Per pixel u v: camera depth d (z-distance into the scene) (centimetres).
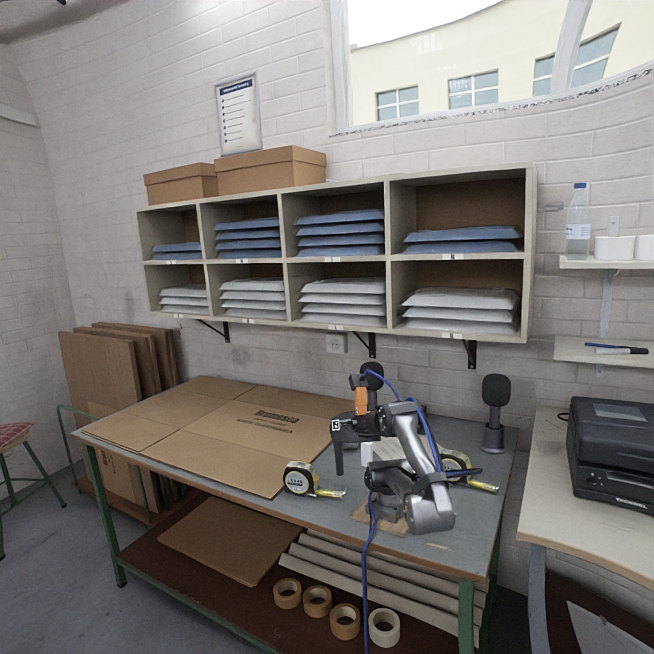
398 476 92.4
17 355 254.8
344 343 178.1
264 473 127.8
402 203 137.3
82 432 162.6
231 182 156.6
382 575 160.9
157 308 199.2
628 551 78.8
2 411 249.5
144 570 168.4
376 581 156.4
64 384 283.3
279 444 144.7
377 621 139.6
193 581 162.1
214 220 173.4
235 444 146.7
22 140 251.1
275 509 112.5
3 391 249.2
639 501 87.2
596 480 89.5
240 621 143.4
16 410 256.0
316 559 169.9
